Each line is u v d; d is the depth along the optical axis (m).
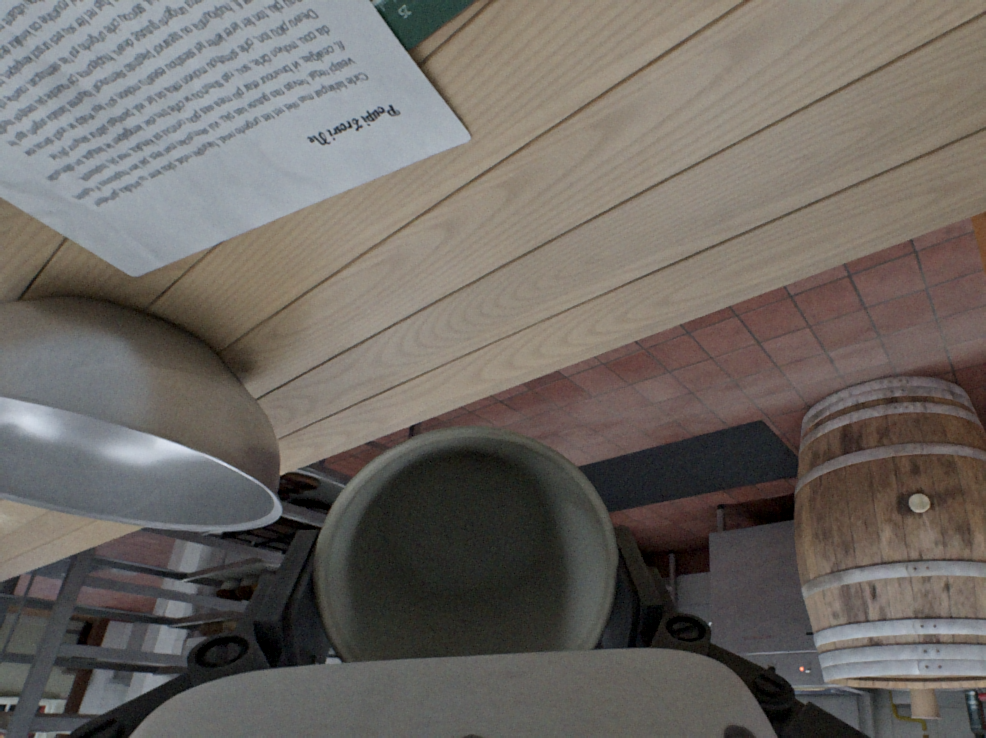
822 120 0.213
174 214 0.264
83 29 0.192
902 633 1.692
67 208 0.263
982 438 1.928
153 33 0.193
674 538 3.785
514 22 0.187
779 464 2.666
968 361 1.891
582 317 0.324
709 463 2.685
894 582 1.729
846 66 0.195
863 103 0.207
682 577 4.001
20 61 0.202
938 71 0.196
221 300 0.320
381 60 0.195
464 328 0.337
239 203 0.257
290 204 0.257
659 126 0.218
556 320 0.327
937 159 0.226
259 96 0.212
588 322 0.328
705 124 0.217
